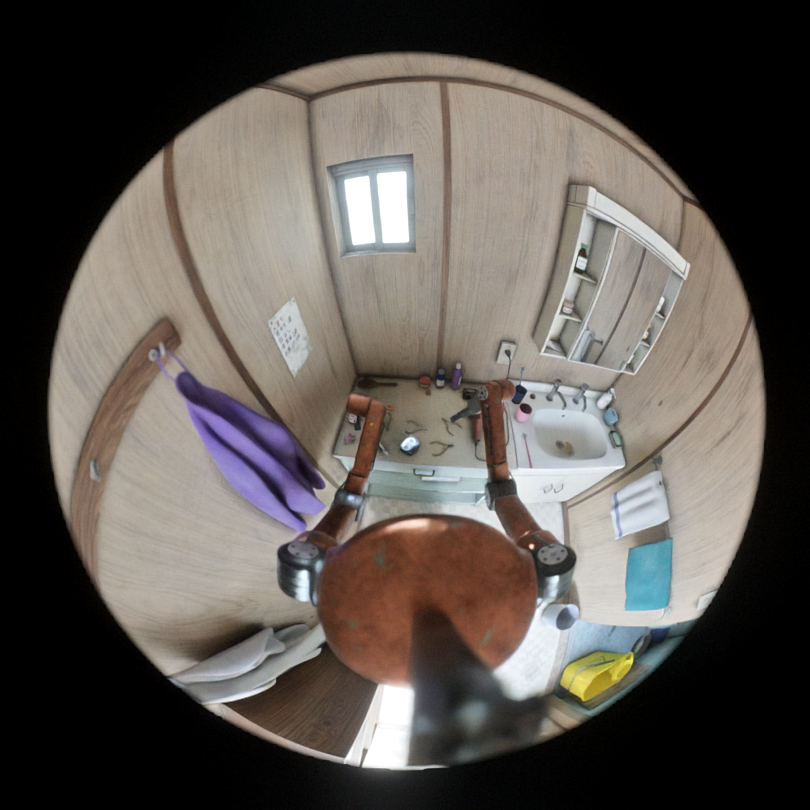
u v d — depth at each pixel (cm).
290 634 43.5
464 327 92.5
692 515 25.1
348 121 24.0
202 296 25.6
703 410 29.2
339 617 22.0
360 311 91.9
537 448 93.0
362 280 79.6
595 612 58.3
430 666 6.4
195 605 17.2
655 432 61.2
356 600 24.0
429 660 7.2
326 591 25.1
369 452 73.1
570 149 18.6
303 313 63.7
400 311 90.2
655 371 61.4
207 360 30.9
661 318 48.0
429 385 117.5
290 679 27.5
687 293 27.3
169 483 21.7
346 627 20.9
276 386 55.6
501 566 26.5
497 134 24.8
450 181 44.4
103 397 8.5
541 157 27.3
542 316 76.9
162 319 18.3
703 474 24.9
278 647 28.7
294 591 28.1
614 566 64.5
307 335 68.3
